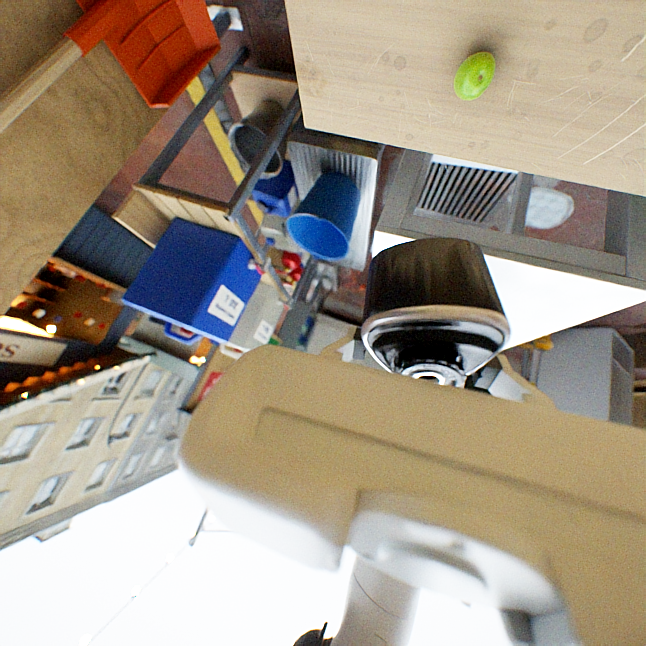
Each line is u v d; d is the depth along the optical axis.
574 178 0.228
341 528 0.064
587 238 1.170
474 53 0.178
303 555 0.077
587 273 0.313
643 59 0.154
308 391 0.105
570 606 0.055
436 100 0.212
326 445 0.087
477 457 0.083
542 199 1.077
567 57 0.164
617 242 0.337
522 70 0.177
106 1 0.540
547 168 0.229
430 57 0.189
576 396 1.691
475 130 0.222
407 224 0.379
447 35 0.175
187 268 0.768
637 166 0.203
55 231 0.618
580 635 0.052
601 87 0.171
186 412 1.376
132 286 0.762
